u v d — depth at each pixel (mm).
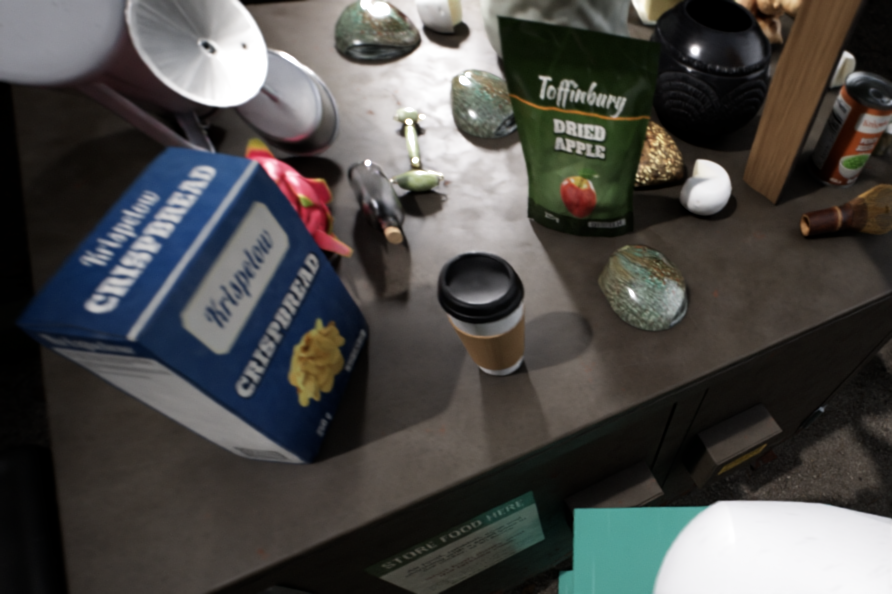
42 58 349
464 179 553
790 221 606
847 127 584
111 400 381
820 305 546
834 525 178
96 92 382
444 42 670
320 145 524
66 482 349
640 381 463
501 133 594
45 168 473
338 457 387
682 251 553
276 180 401
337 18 658
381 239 495
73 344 235
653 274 484
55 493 670
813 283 561
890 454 1606
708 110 587
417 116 574
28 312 229
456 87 580
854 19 441
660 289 482
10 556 618
